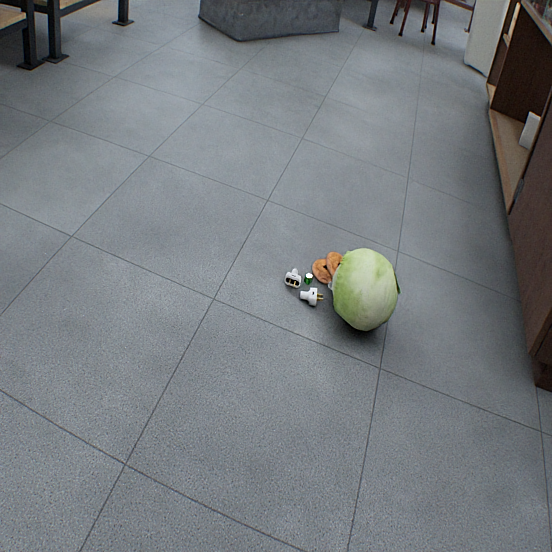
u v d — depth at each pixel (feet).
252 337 3.467
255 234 4.290
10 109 5.109
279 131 5.742
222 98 6.116
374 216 4.842
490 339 3.897
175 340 3.317
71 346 3.103
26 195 4.097
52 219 3.939
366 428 3.099
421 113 7.062
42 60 6.158
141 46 6.980
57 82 5.744
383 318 3.485
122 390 2.958
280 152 5.390
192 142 5.209
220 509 2.560
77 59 6.326
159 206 4.322
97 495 2.465
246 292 3.770
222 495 2.619
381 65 8.285
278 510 2.617
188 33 7.692
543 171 4.038
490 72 7.926
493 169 6.234
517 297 4.369
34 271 3.494
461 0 15.607
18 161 4.434
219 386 3.126
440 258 4.560
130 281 3.620
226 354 3.318
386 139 6.158
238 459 2.793
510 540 2.671
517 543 2.661
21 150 4.573
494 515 2.779
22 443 2.561
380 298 3.401
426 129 6.671
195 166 4.884
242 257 4.046
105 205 4.196
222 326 3.486
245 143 5.392
